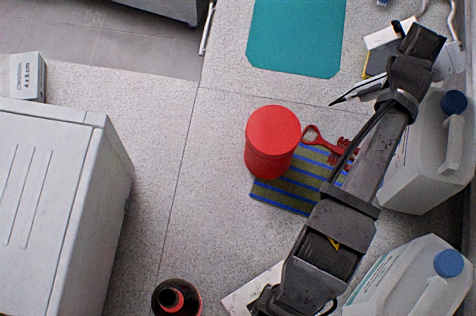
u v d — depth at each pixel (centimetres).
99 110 117.1
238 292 103.6
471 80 114.9
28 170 80.0
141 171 112.6
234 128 115.9
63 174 80.0
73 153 81.1
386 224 109.3
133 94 118.4
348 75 120.3
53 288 74.6
